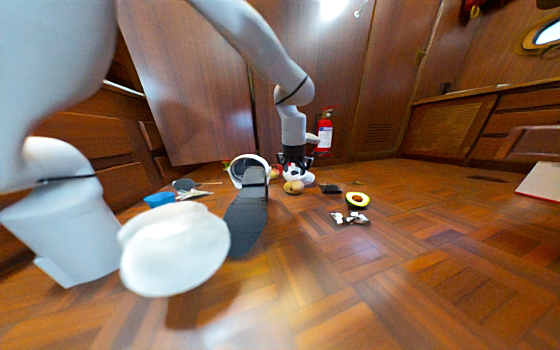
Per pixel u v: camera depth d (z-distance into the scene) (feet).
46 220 0.656
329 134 2.811
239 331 0.598
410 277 0.803
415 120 3.774
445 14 3.065
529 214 1.367
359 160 3.962
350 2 2.406
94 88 0.585
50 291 0.772
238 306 0.685
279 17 2.179
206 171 3.317
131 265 0.521
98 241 0.807
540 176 1.637
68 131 1.173
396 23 2.814
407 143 4.032
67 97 0.529
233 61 2.208
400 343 0.553
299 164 1.548
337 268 0.866
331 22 2.430
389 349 0.539
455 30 3.308
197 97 2.064
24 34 0.397
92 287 0.788
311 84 1.005
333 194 1.914
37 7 0.385
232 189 2.173
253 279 0.812
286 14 2.193
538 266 0.850
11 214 0.616
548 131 0.629
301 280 0.800
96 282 0.815
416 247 1.009
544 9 2.638
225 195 1.961
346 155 3.732
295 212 1.495
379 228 1.217
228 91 2.295
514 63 3.115
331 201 1.719
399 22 2.826
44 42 0.422
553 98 2.165
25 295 0.755
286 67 0.876
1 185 0.543
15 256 0.941
